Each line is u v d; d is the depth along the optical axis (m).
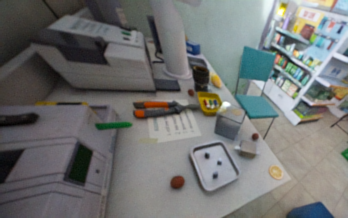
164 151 0.260
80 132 0.160
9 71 0.210
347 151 1.797
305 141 1.826
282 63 2.103
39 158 0.126
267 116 1.102
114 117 0.254
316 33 1.696
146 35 0.693
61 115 0.162
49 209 0.107
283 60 2.067
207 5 0.699
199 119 0.359
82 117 0.170
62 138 0.145
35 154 0.127
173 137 0.290
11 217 0.097
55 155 0.131
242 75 1.054
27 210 0.101
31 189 0.110
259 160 0.324
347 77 2.927
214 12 0.736
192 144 0.293
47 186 0.114
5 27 0.246
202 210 0.209
